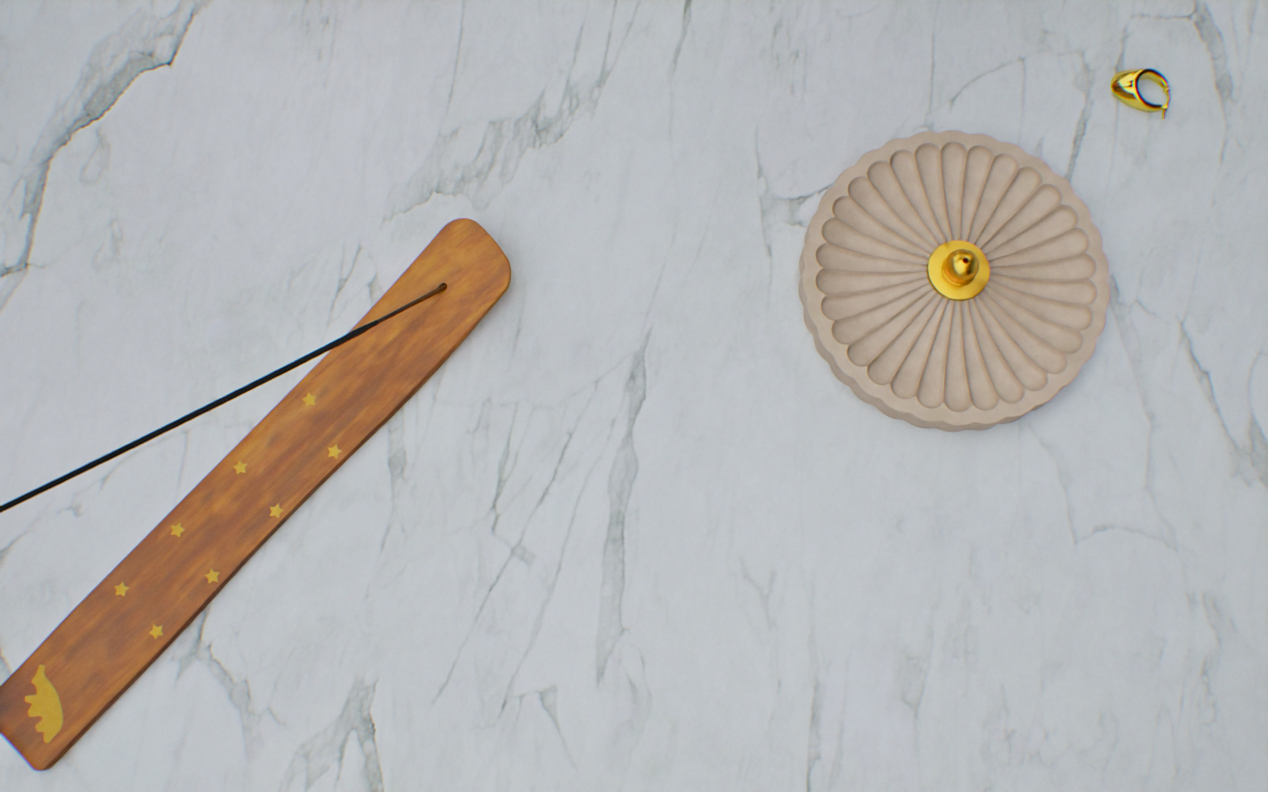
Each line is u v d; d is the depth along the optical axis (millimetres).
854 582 513
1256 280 540
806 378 531
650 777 496
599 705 502
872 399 520
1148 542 516
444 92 559
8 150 554
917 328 527
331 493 521
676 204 548
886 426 527
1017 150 539
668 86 560
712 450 525
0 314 538
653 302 538
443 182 550
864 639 508
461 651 507
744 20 567
